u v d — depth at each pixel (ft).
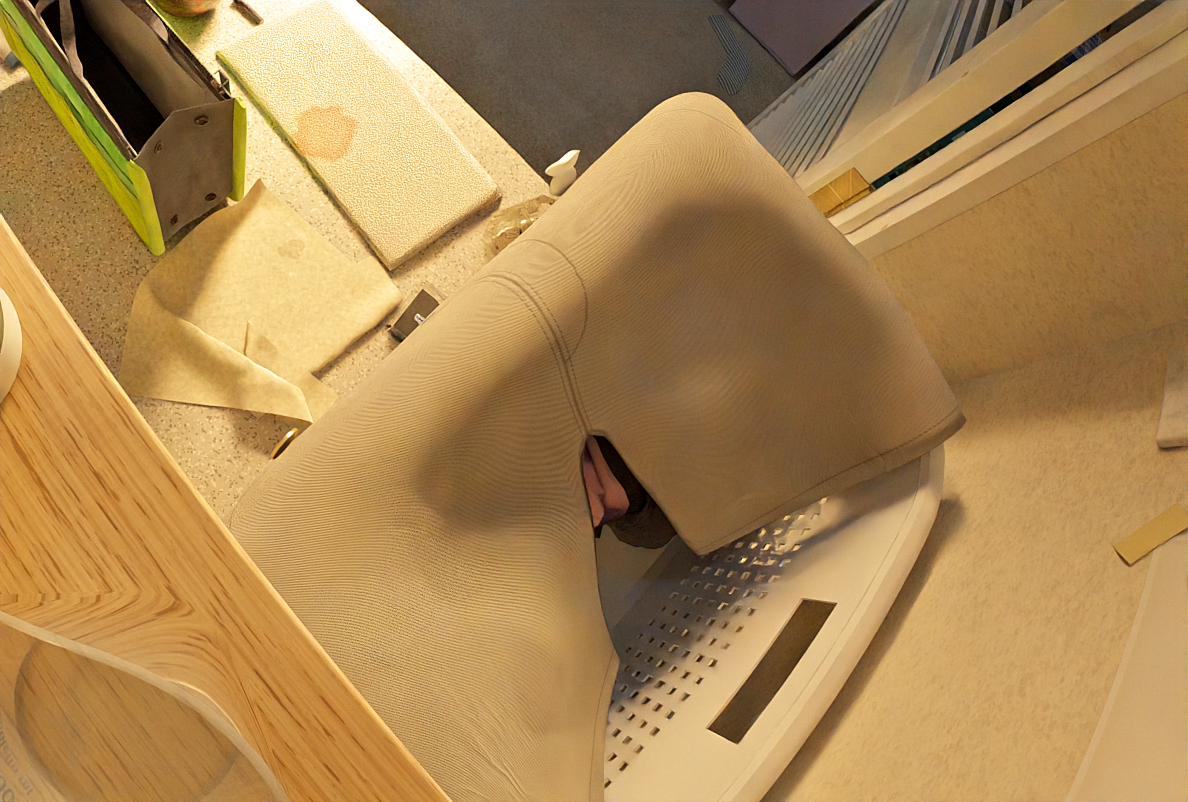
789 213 1.154
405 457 1.049
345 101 2.161
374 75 2.190
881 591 0.888
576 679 1.116
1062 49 0.832
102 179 2.035
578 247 1.155
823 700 0.826
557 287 1.130
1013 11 1.027
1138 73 0.587
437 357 1.103
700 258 1.216
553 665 1.026
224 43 2.303
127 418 0.728
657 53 5.759
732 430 1.191
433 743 0.870
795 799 0.773
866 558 0.977
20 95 2.261
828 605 1.121
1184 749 0.276
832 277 1.110
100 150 1.709
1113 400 0.691
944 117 1.204
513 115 5.531
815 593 1.032
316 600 0.958
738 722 1.071
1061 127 0.756
